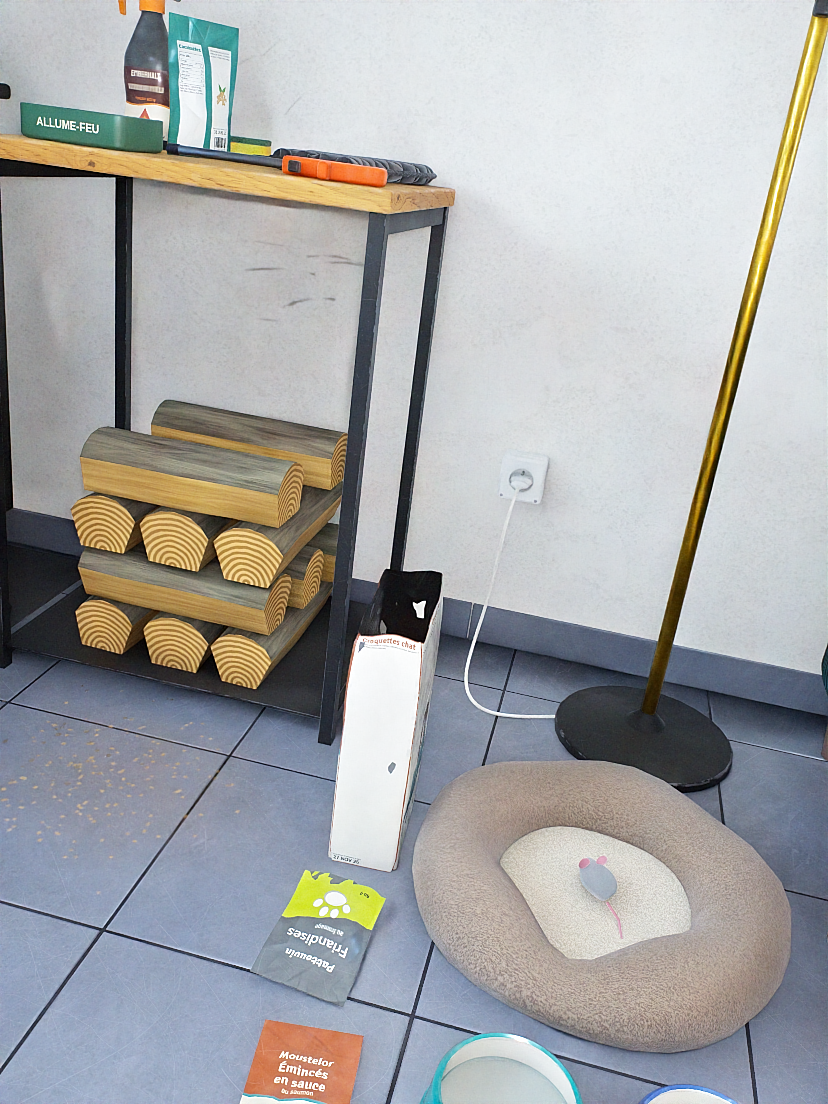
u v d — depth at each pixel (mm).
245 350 1616
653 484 1547
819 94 1310
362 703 1054
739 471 1510
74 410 1726
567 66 1364
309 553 1465
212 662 1449
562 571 1633
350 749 1079
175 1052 882
